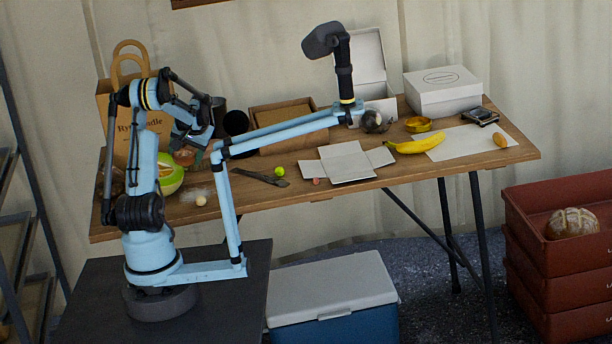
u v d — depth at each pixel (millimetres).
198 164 2279
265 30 2707
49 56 2534
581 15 2990
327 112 1685
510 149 2414
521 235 2899
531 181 3251
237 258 1743
